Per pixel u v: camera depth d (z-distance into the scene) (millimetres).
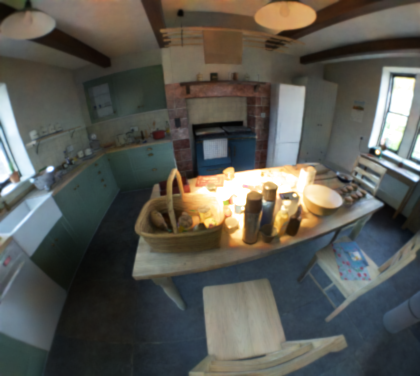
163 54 1849
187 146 2716
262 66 2223
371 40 1057
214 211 914
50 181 1182
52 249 972
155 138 2460
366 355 499
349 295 673
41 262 802
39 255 803
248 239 737
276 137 2727
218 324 650
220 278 1322
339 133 2902
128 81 2011
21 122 966
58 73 1439
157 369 636
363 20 760
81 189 1618
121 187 2726
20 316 407
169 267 657
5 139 877
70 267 1141
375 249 1293
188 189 1184
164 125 2815
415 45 575
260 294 784
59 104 1608
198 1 945
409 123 1452
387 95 1720
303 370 573
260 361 346
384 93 1704
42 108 1275
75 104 2017
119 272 1337
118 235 1805
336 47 1647
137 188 2818
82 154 2043
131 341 786
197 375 207
